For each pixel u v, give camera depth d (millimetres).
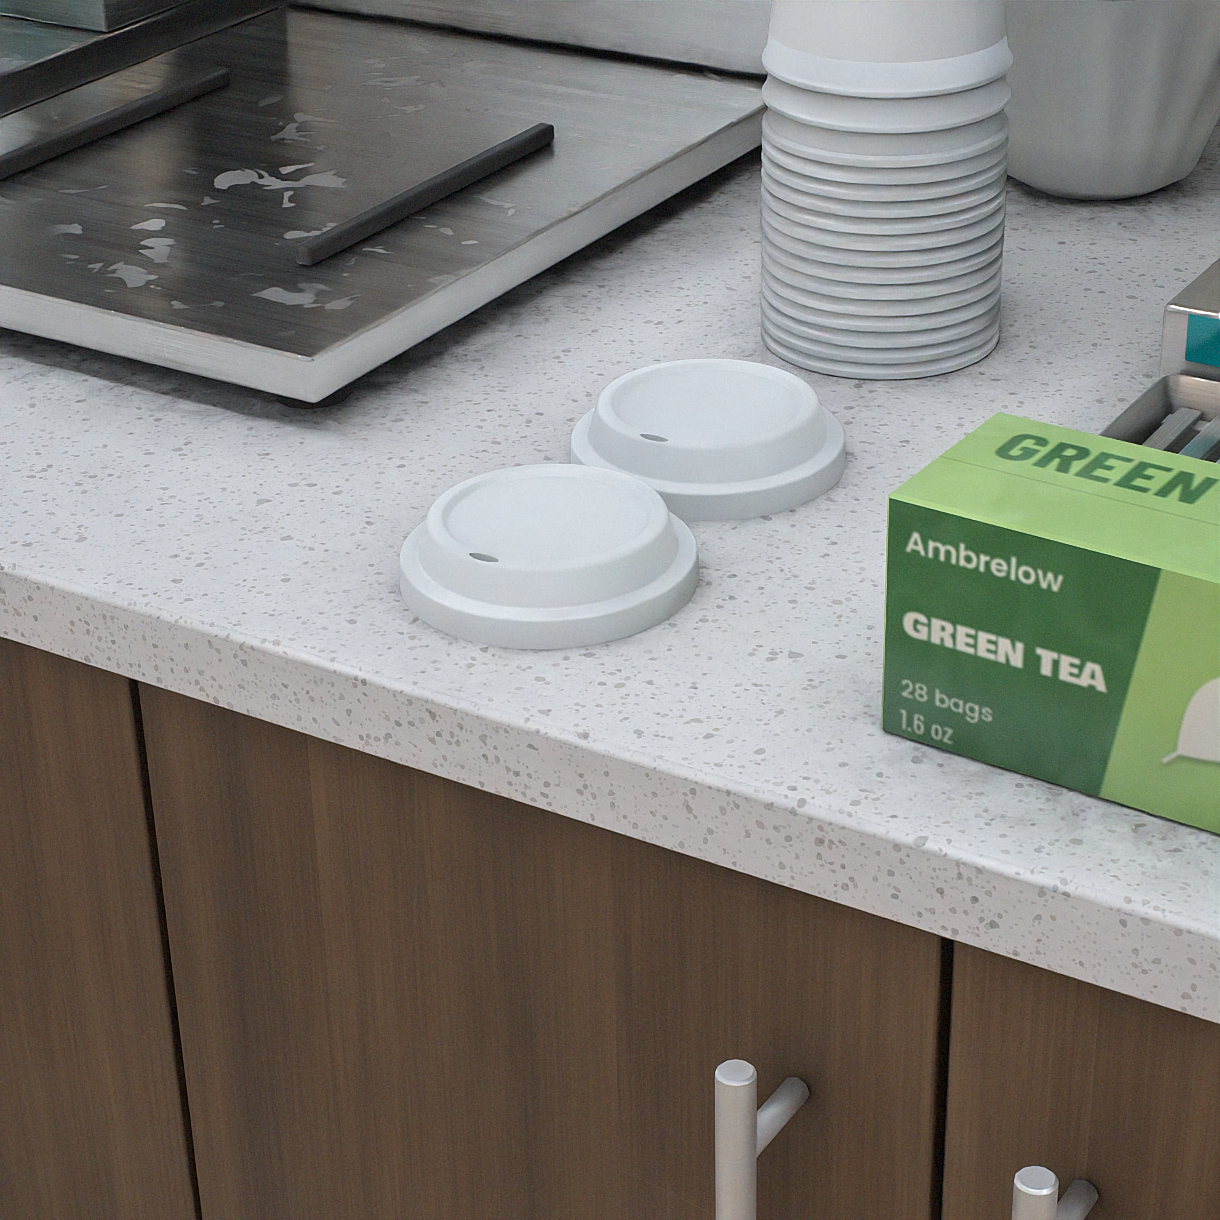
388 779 856
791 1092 808
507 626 811
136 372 1010
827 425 928
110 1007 987
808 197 967
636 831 769
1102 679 714
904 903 726
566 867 830
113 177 1116
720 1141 780
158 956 959
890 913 731
